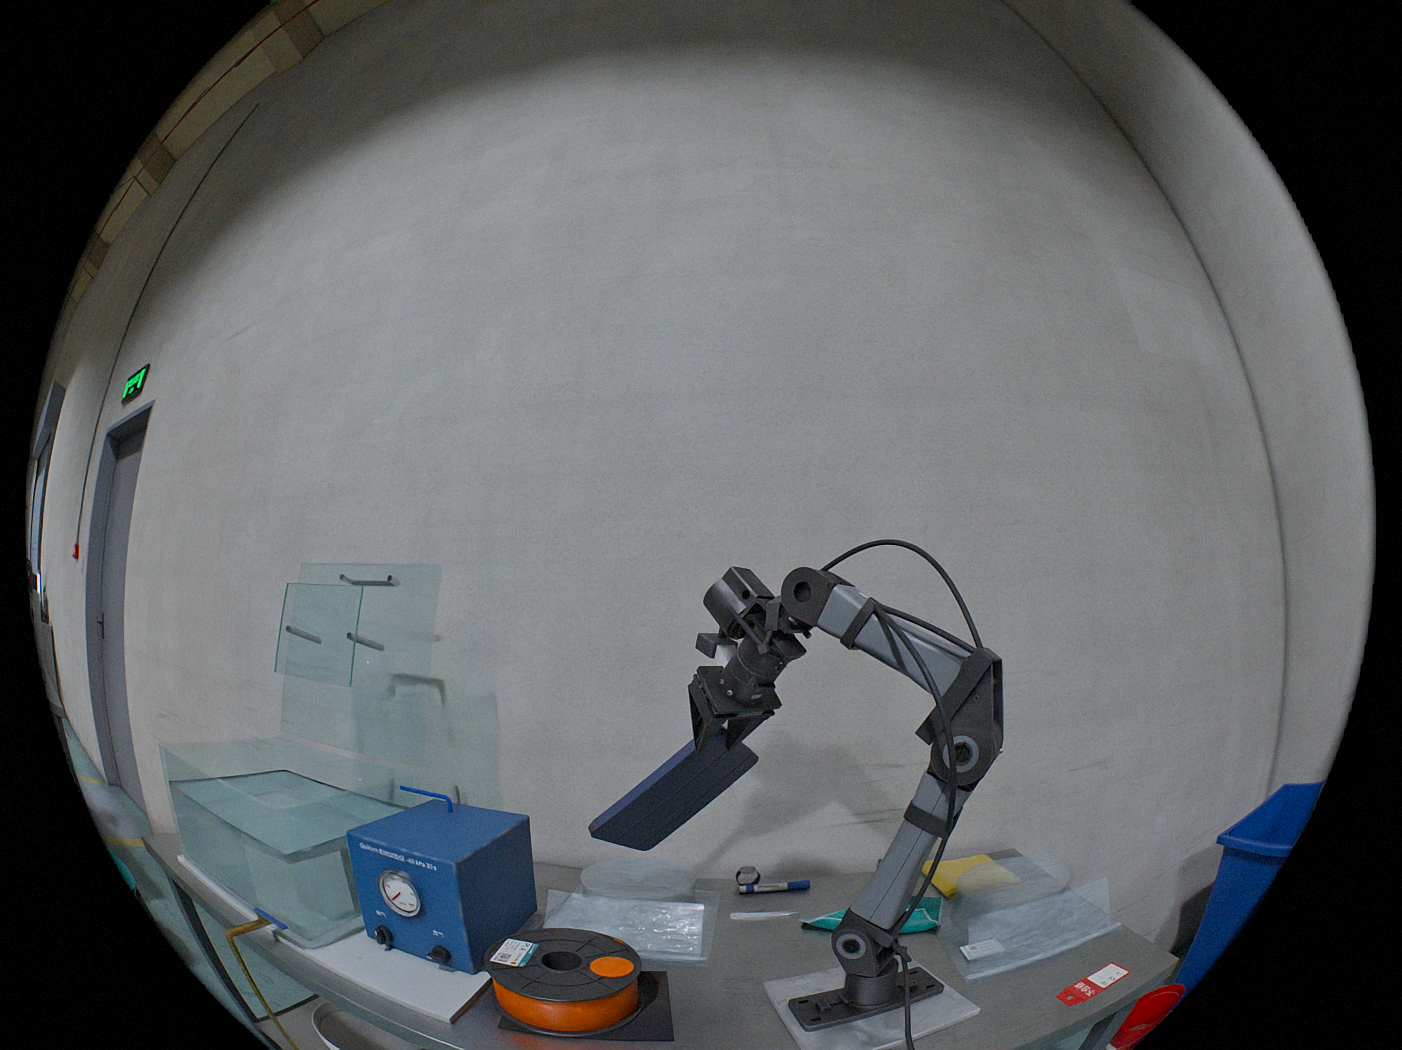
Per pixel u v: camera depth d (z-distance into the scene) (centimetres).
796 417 120.8
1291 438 88.9
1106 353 116.8
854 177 134.9
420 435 129.8
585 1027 43.2
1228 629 97.0
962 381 118.9
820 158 137.6
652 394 125.2
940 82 144.7
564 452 124.4
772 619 64.5
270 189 177.3
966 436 116.1
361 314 142.4
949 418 117.4
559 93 157.7
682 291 130.6
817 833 101.8
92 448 167.6
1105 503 109.2
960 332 121.6
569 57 164.8
